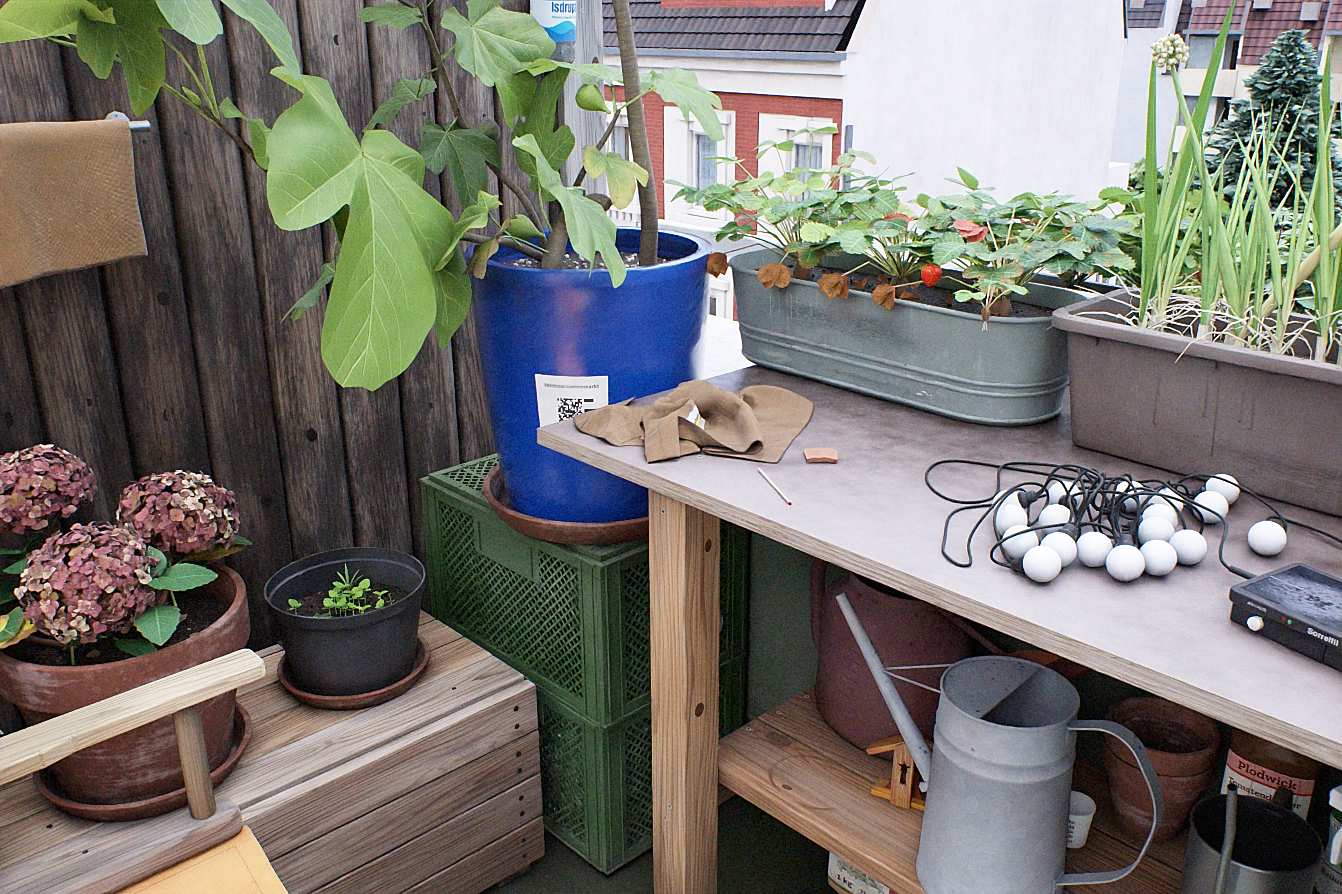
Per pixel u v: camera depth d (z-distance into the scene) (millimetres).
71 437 1577
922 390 1445
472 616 1909
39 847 1381
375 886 1594
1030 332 1341
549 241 1640
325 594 1754
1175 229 1269
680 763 1414
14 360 1505
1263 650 909
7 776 1025
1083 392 1301
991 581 1023
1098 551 1029
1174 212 1252
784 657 1850
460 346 1980
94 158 1445
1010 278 1332
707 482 1244
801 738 1516
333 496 1878
